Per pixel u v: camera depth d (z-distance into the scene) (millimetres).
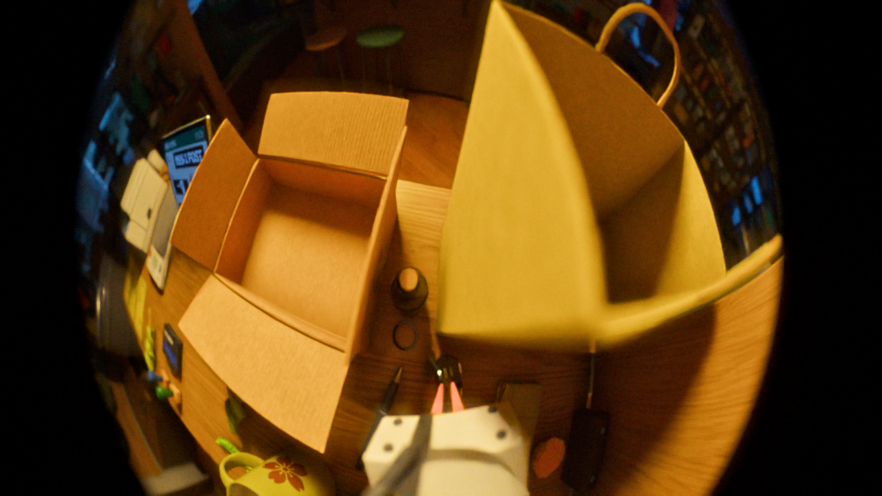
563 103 107
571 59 82
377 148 239
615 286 179
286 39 1650
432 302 265
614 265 185
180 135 154
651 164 118
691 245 77
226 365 118
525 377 237
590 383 227
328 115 236
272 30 1404
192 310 131
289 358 152
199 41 558
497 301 61
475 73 1416
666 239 110
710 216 54
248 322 159
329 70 1471
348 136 238
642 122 92
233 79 1123
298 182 286
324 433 117
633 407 124
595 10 1290
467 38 1184
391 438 87
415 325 254
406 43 1275
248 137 1422
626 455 98
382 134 237
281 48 1632
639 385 128
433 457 64
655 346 121
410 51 1329
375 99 233
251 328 156
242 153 214
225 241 200
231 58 1208
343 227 285
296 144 241
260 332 157
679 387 66
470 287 98
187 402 133
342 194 291
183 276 218
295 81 1718
